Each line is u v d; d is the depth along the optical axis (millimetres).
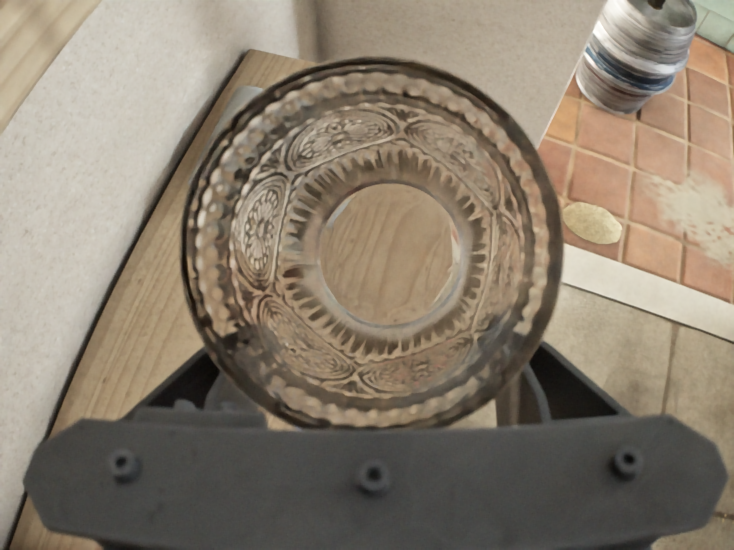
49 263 422
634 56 1412
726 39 1824
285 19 746
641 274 1474
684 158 1638
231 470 72
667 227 1536
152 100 501
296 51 839
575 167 1606
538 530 64
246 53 669
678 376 1362
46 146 373
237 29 619
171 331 513
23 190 362
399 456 74
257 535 65
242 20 622
